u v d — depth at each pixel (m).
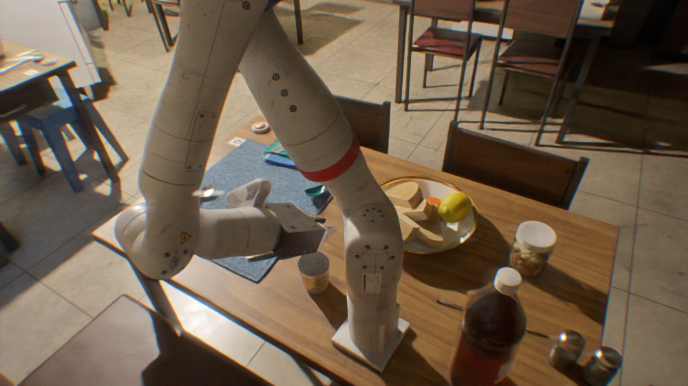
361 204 0.674
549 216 1.123
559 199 1.167
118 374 1.110
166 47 3.849
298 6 3.708
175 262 0.494
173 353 1.150
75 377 1.107
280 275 1.002
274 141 1.433
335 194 0.657
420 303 0.931
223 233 0.563
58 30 2.823
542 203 1.162
